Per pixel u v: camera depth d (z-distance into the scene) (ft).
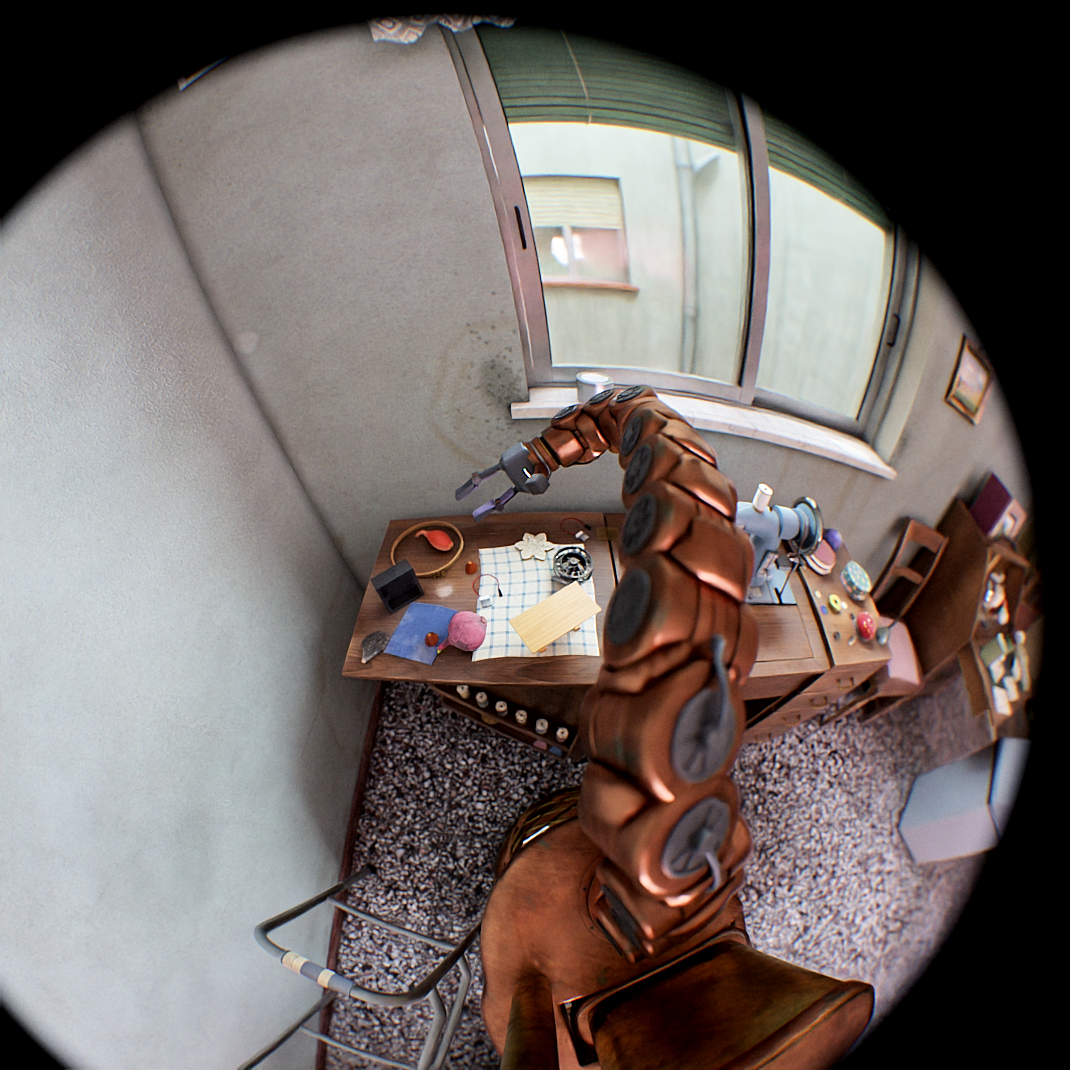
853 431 1.547
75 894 0.652
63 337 0.605
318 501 3.355
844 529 2.121
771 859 2.396
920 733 1.854
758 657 1.796
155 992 0.727
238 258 1.254
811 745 2.974
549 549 2.629
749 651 0.604
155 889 1.215
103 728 1.226
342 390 2.320
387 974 2.741
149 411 1.403
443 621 2.494
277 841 2.581
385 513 3.412
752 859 2.524
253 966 1.703
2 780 0.505
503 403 2.305
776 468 2.017
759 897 2.162
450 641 2.268
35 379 0.560
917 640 1.716
